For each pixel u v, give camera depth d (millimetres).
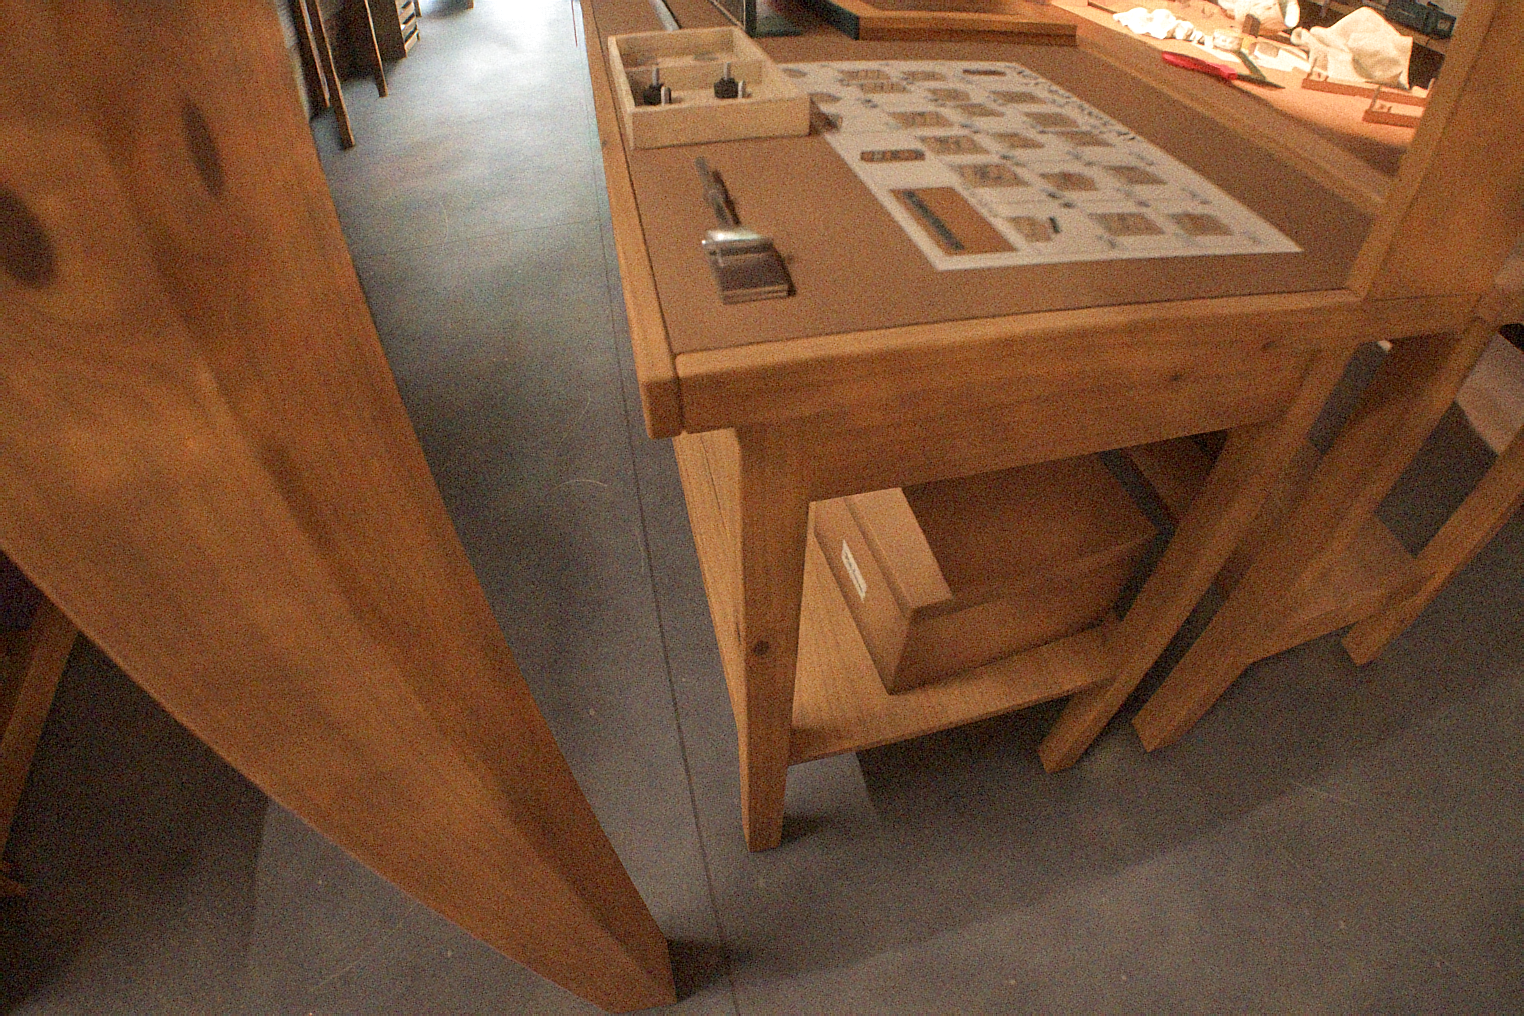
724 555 958
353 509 176
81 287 102
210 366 120
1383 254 355
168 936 805
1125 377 464
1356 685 1091
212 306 116
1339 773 979
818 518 944
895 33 757
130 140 91
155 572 150
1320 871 872
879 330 339
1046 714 1100
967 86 632
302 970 802
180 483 135
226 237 122
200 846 909
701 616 1246
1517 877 805
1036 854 941
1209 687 896
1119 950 833
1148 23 948
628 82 582
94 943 777
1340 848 892
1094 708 884
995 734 1080
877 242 400
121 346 111
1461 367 515
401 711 211
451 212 2397
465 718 242
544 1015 793
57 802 922
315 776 231
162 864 880
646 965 594
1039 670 828
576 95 3324
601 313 1904
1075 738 940
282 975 793
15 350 105
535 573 1308
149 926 810
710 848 964
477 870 323
